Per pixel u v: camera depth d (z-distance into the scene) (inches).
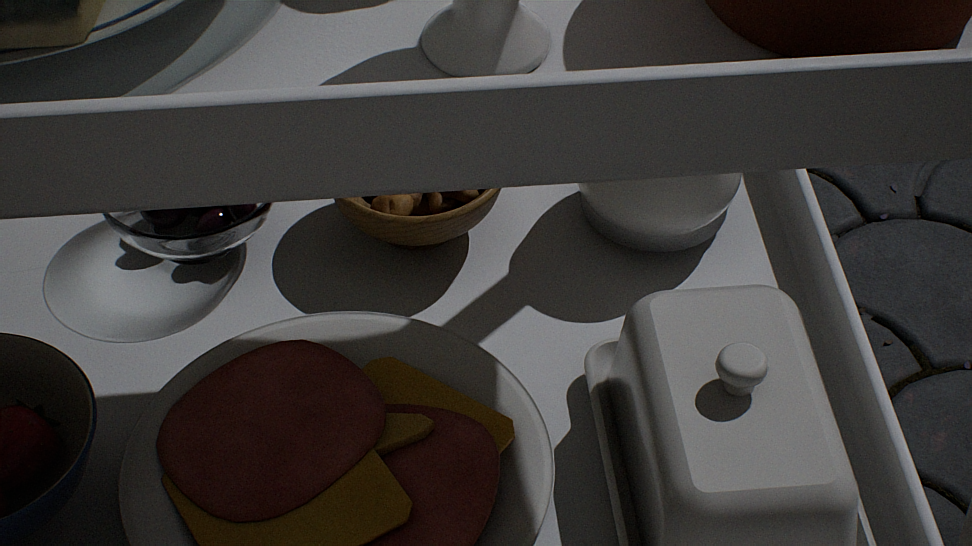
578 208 37.07
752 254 36.06
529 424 31.57
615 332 34.38
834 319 34.07
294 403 31.62
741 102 19.62
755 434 28.96
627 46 21.62
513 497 30.50
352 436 30.97
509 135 19.61
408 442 31.14
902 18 20.48
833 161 20.42
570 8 22.21
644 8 22.22
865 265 64.36
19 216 19.77
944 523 55.61
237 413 31.57
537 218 36.83
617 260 35.90
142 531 29.75
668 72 19.30
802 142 20.15
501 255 35.99
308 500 30.08
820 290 34.94
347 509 29.92
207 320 34.56
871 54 19.57
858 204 67.12
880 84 19.65
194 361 32.61
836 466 28.48
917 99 19.87
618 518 30.21
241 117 19.03
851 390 33.09
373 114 19.19
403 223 34.10
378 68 21.26
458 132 19.50
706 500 28.00
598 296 35.12
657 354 30.32
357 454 30.70
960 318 62.37
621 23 21.97
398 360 32.91
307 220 36.74
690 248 36.18
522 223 36.71
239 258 35.87
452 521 29.79
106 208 19.78
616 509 30.36
